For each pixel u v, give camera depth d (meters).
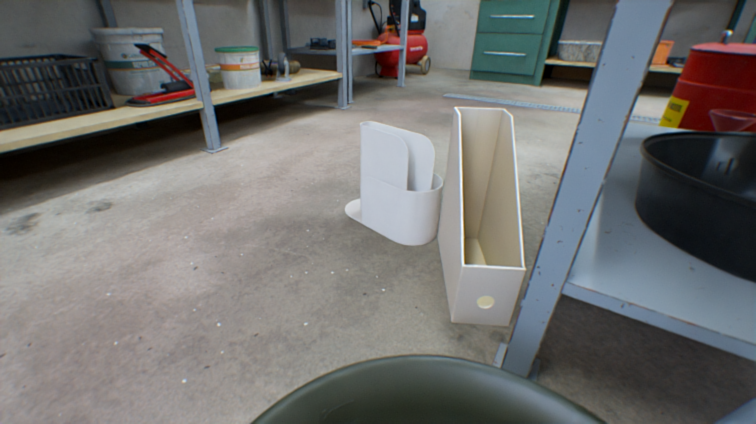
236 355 0.547
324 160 1.295
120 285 0.688
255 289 0.681
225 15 1.936
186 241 0.826
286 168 1.227
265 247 0.806
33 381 0.503
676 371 0.522
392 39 2.813
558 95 2.444
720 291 0.392
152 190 1.071
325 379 0.256
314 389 0.249
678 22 2.613
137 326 0.596
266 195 1.041
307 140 1.506
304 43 2.501
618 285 0.401
